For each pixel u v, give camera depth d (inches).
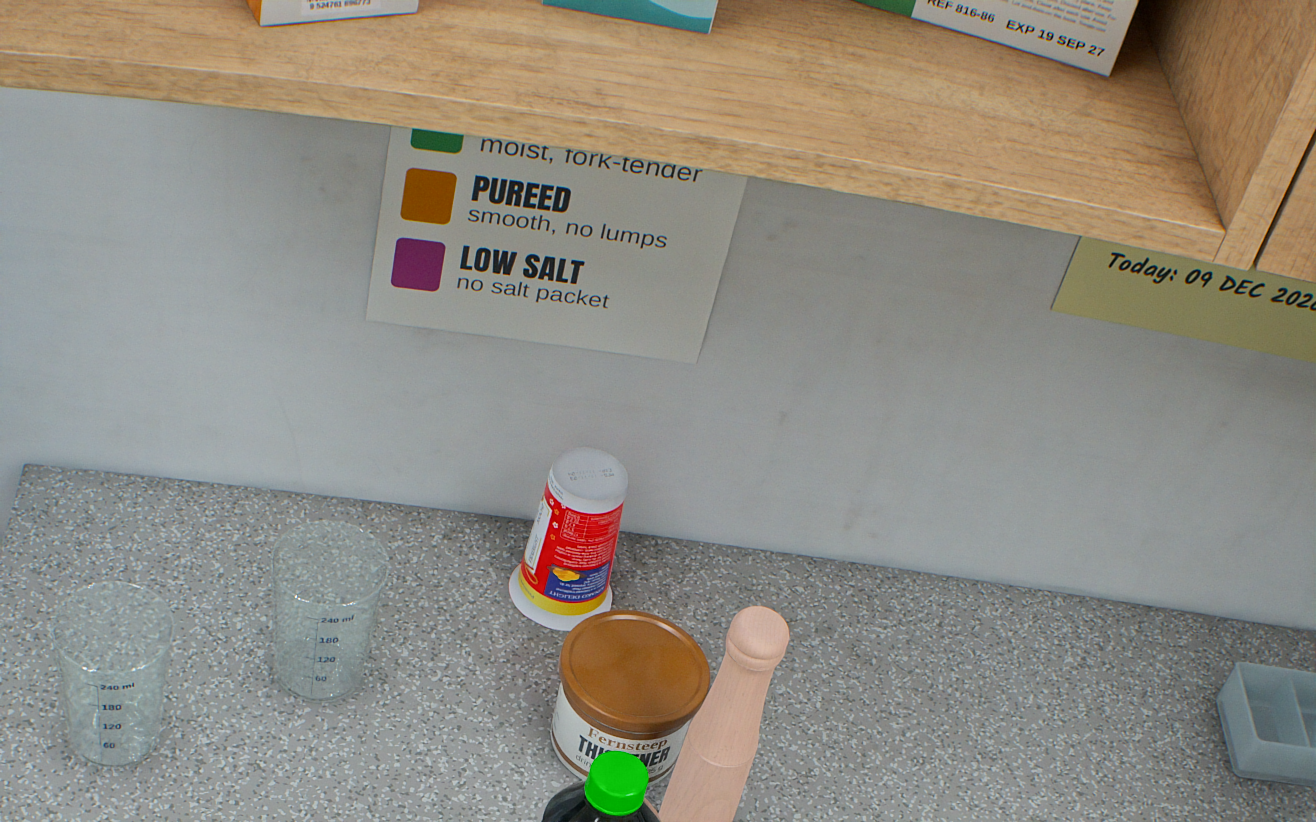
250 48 31.05
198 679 49.91
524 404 52.55
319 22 31.84
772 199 47.36
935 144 32.69
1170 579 57.47
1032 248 48.34
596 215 47.64
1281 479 54.25
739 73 32.97
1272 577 57.32
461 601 53.02
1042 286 49.27
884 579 56.36
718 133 31.67
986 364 51.33
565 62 32.24
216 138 45.84
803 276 49.19
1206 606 58.33
